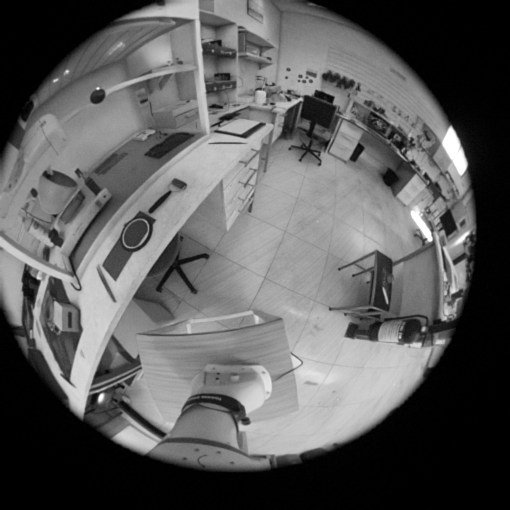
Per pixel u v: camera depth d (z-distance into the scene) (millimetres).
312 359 677
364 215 1292
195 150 458
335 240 1146
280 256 1091
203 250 1123
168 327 481
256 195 1395
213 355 287
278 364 267
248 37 467
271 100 1076
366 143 1583
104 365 541
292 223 1236
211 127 564
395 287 836
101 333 175
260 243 1148
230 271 1042
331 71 921
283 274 1021
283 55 1053
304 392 523
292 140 2053
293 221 1246
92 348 148
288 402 189
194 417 84
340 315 823
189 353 286
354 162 1889
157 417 341
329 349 696
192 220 1261
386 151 1373
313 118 1138
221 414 104
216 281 1006
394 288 834
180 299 936
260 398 173
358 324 753
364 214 1300
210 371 255
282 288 971
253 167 761
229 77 698
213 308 911
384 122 985
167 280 1002
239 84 1040
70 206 219
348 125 1255
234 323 859
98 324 185
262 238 1169
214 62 610
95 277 239
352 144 1467
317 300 906
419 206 1174
